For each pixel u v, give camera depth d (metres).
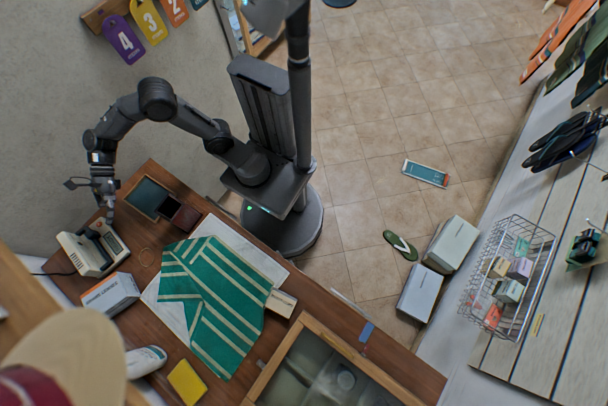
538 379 0.690
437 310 1.500
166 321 0.782
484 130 2.027
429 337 1.398
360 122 2.097
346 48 2.404
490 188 1.834
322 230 1.788
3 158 0.681
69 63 0.690
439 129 2.046
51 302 0.329
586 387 0.571
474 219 1.772
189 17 0.899
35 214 0.824
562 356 0.667
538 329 0.783
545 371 0.686
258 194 0.926
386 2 2.621
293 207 1.524
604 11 1.090
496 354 0.876
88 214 0.984
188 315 0.779
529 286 0.923
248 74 0.699
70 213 0.921
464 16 2.505
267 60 2.386
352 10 2.595
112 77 0.798
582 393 0.571
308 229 1.543
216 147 0.860
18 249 0.837
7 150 0.679
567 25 1.072
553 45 1.097
